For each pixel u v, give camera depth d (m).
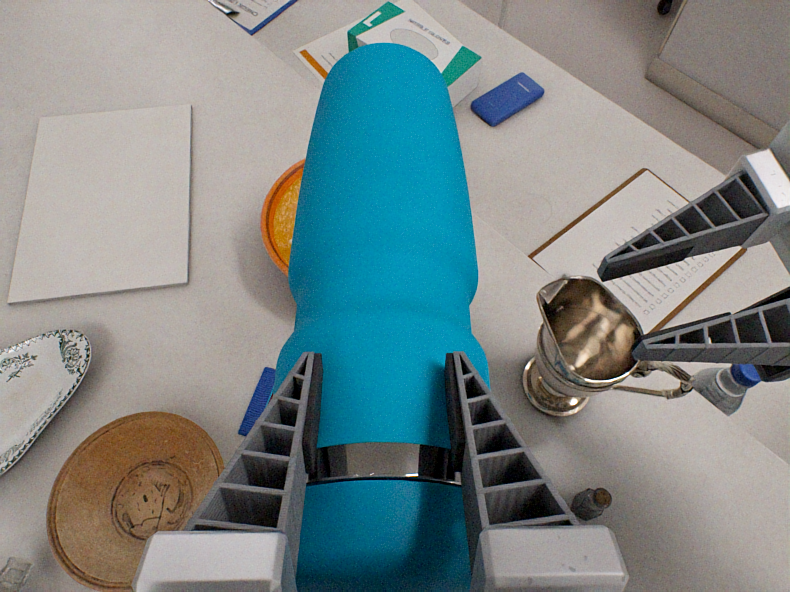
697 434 0.581
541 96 1.124
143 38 0.821
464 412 0.142
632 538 0.536
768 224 0.208
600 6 2.483
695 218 0.211
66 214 0.676
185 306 0.633
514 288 0.652
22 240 0.659
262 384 0.591
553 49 2.356
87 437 0.513
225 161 0.724
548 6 2.476
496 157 1.060
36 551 0.520
